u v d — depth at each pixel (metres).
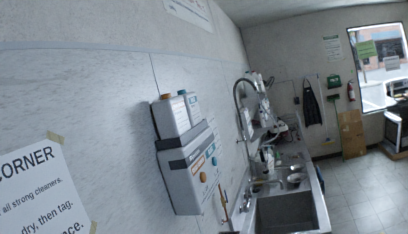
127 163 0.638
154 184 0.740
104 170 0.547
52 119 0.425
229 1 2.430
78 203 0.442
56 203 0.388
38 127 0.387
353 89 3.661
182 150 0.743
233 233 1.115
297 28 3.781
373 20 3.192
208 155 0.942
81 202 0.451
